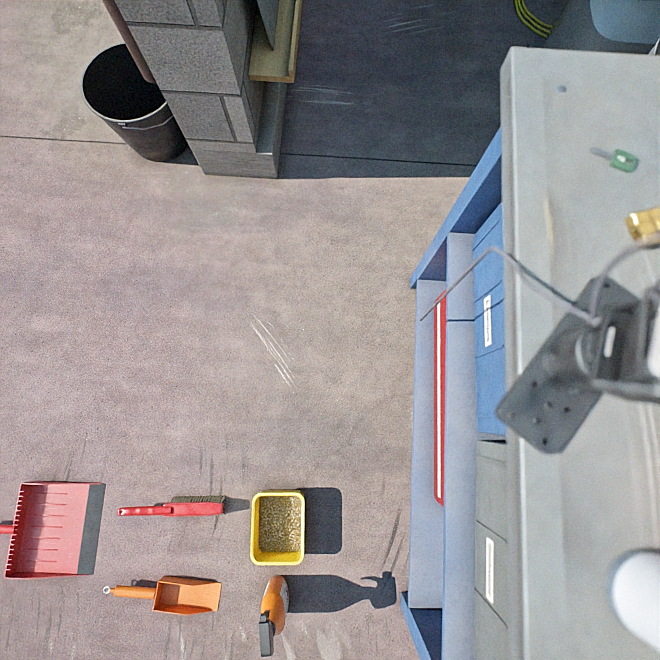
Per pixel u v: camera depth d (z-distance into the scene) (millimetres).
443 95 1586
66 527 1269
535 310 489
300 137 1547
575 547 438
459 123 1562
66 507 1281
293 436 1330
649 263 502
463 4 1672
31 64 1608
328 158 1530
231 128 1254
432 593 1099
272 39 1184
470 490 835
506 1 1676
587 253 504
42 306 1413
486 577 731
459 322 904
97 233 1467
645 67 558
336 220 1480
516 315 492
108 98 1407
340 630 1219
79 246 1457
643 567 397
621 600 400
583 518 443
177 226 1474
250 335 1395
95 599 1234
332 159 1529
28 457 1314
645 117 542
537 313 489
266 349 1386
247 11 1132
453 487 836
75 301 1417
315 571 1251
